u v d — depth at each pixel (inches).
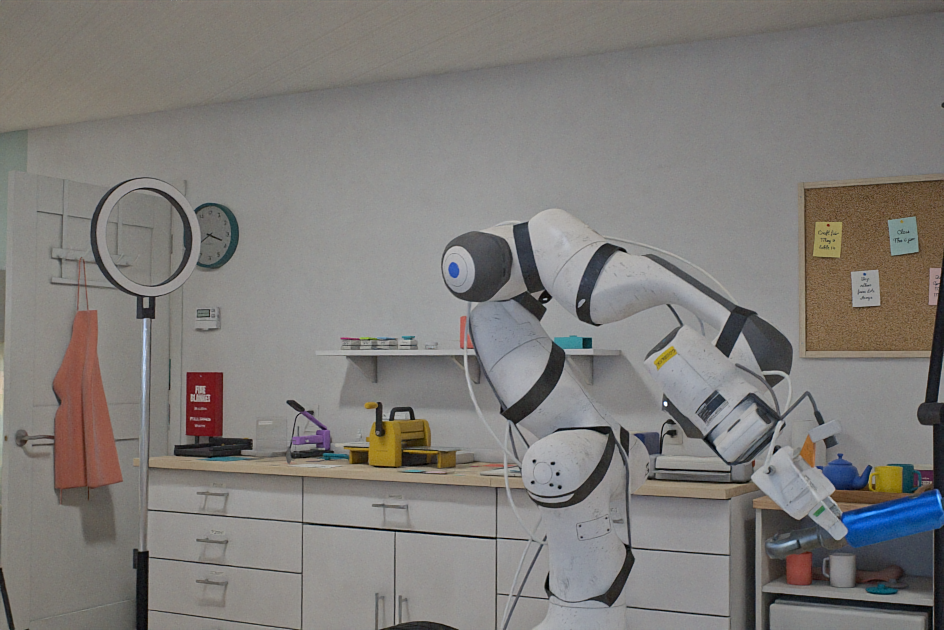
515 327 73.31
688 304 66.68
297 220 211.97
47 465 198.83
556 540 70.10
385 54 186.96
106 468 201.43
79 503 204.80
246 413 215.65
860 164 166.59
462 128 196.90
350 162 207.11
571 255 68.41
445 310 197.06
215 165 221.34
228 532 186.89
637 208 181.97
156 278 221.69
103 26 171.68
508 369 72.62
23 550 193.62
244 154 218.21
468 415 194.28
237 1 160.07
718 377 60.24
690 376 60.44
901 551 161.97
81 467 201.39
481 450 191.96
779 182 171.88
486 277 70.73
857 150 166.85
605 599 69.38
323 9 163.63
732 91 175.66
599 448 69.38
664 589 153.25
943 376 160.34
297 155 212.54
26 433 194.25
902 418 162.63
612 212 183.86
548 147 189.41
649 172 181.28
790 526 163.72
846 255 166.63
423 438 186.23
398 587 171.93
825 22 168.14
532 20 168.43
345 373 205.88
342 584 176.48
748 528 155.97
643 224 181.41
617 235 183.33
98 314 209.42
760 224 172.95
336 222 208.00
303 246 211.13
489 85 194.84
